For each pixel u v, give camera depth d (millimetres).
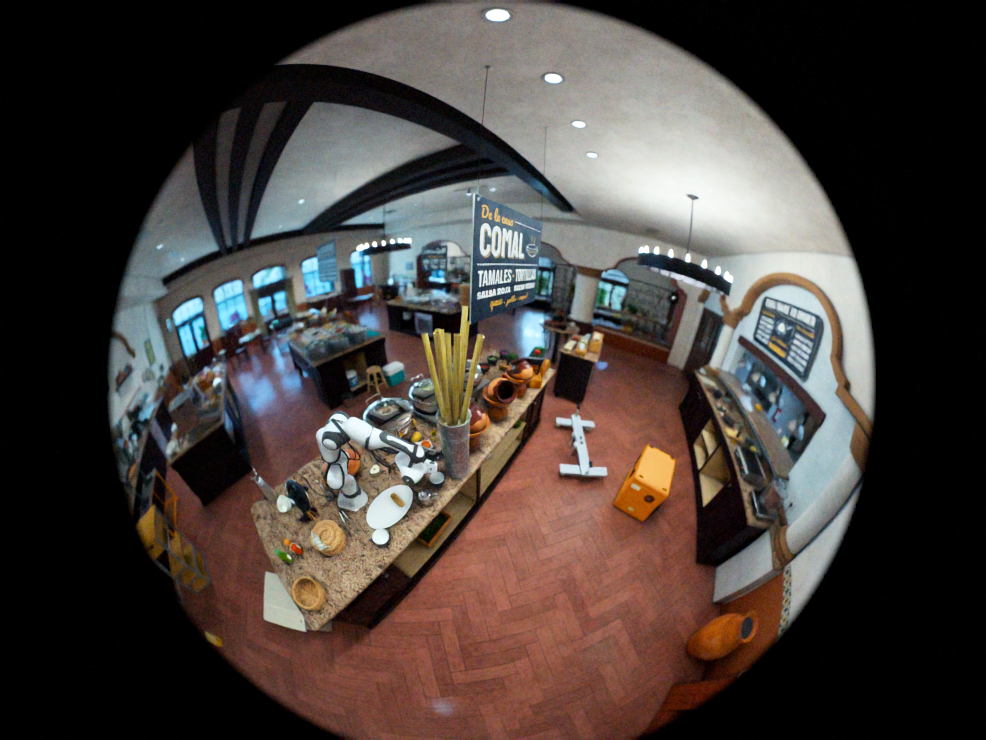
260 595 728
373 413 1561
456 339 952
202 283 3078
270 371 4302
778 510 757
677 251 4398
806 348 783
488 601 1365
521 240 1426
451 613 1243
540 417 3555
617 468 2658
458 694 563
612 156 1331
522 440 2918
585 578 1506
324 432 851
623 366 5416
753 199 637
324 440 836
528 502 2278
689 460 2649
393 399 1724
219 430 1468
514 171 2624
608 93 470
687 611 879
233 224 1704
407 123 1342
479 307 1273
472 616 1235
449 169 2688
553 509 2197
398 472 1430
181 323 2639
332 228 6415
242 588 645
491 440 1841
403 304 6036
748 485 1176
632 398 4131
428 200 5221
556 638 1033
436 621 1162
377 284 10906
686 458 2692
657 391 4420
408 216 7406
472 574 1581
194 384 1610
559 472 2638
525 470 2664
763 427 1502
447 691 579
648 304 7799
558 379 3853
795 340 993
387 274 10852
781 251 963
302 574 701
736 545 988
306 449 2539
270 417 2929
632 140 928
